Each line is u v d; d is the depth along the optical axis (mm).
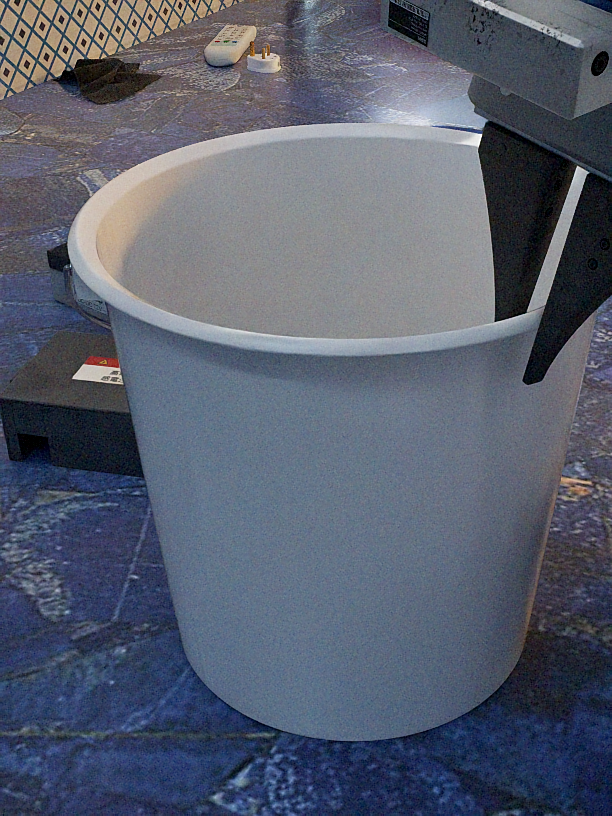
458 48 368
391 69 1719
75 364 862
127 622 702
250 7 2083
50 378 845
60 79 1700
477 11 355
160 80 1698
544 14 343
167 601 717
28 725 633
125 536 774
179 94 1635
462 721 628
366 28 1933
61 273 1054
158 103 1601
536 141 447
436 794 587
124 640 688
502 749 611
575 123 416
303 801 585
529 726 624
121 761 610
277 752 613
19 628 699
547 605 706
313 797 587
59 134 1496
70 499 811
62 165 1396
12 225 1239
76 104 1606
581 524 774
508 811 577
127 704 644
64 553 760
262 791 591
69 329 1031
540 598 712
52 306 1071
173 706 642
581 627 689
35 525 786
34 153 1435
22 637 692
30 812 583
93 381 840
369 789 591
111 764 608
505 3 350
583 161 419
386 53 1796
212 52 1739
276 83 1671
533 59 344
